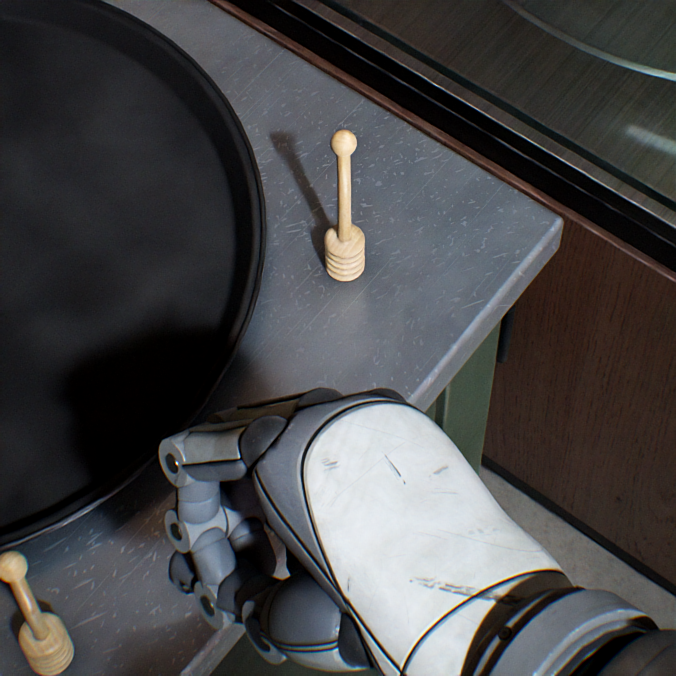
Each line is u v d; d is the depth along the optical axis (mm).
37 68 892
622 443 1436
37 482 750
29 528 721
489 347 934
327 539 465
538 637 425
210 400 780
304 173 857
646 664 410
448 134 1284
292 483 476
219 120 856
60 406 773
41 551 736
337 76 1318
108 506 749
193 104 872
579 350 1370
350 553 461
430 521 469
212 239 828
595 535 1627
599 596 440
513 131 1223
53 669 697
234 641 735
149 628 715
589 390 1408
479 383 960
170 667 705
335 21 1284
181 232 830
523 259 826
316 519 469
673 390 1315
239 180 837
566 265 1289
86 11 899
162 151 859
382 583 455
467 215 842
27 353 789
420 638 446
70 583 727
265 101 884
